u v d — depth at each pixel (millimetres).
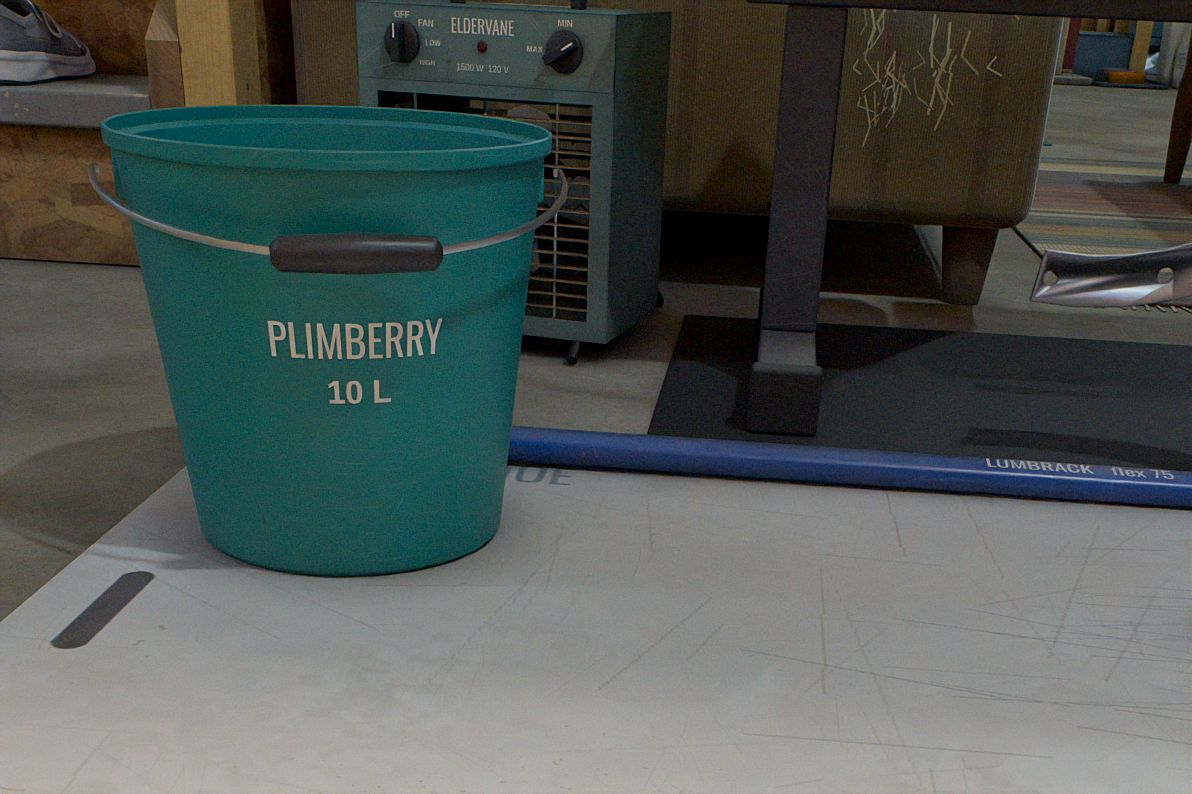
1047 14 1179
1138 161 3251
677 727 739
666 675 792
